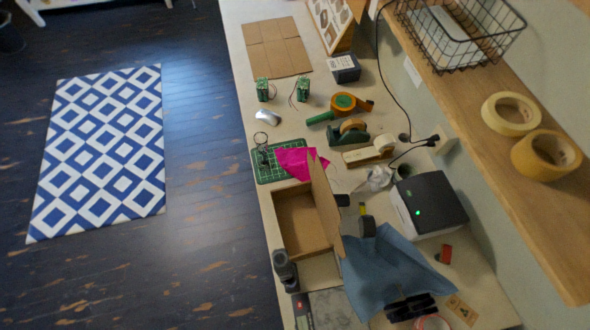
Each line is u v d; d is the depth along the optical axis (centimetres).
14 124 247.3
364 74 144.2
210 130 241.3
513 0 73.8
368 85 140.7
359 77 140.3
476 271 100.0
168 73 273.0
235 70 147.0
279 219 109.4
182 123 245.2
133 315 177.3
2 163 229.5
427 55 80.5
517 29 68.3
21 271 190.8
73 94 261.6
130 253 194.8
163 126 244.1
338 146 124.6
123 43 293.5
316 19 160.7
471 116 70.4
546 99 70.8
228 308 178.1
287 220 109.1
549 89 69.6
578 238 56.4
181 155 230.3
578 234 56.8
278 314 176.1
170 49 288.5
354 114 132.3
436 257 100.0
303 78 131.7
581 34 61.5
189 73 272.6
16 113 252.8
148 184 218.2
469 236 105.6
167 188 216.9
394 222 108.4
